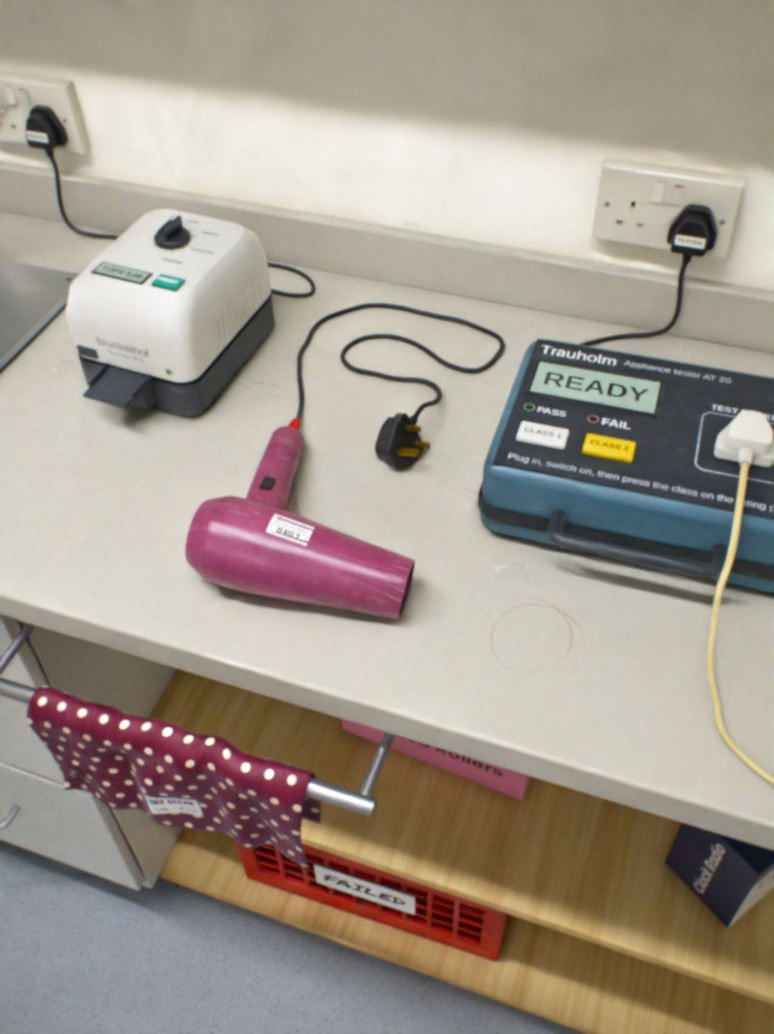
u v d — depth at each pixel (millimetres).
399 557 847
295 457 967
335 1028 1471
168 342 981
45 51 1188
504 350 1130
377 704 809
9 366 1129
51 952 1556
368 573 832
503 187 1107
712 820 753
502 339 1135
